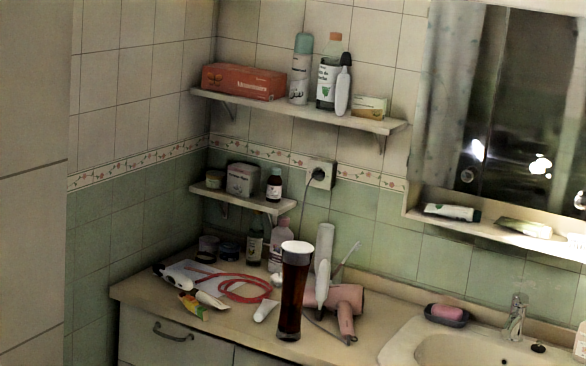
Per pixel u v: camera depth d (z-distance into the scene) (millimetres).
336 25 2475
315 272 2494
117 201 2384
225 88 2531
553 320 2352
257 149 2679
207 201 2806
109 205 2355
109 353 2503
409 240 2504
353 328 2264
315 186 2565
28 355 734
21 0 640
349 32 2461
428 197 2443
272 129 2641
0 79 638
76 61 2108
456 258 2448
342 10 2457
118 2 2203
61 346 773
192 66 2578
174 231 2685
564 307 2330
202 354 2357
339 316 2309
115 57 2241
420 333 2301
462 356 2324
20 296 709
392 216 2514
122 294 2397
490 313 2416
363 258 2585
